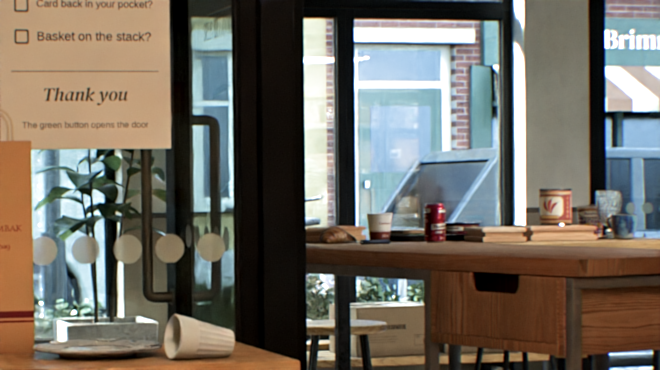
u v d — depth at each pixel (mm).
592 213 6242
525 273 3757
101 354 2990
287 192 3357
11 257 3114
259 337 3391
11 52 3293
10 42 3291
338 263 4331
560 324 3669
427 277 4038
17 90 3298
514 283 4086
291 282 3367
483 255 3873
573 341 3641
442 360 7656
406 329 7683
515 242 5883
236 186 3392
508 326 3804
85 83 3325
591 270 3640
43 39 3304
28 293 3122
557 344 3680
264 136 3343
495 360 7708
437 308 4007
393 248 4344
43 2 3301
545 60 8157
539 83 8155
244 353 3076
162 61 3354
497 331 3835
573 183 8213
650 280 3732
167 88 3358
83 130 3328
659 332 3783
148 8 3344
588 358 6540
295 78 3490
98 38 3326
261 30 3333
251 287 3384
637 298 3750
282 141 3351
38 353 3122
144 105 3350
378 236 5944
